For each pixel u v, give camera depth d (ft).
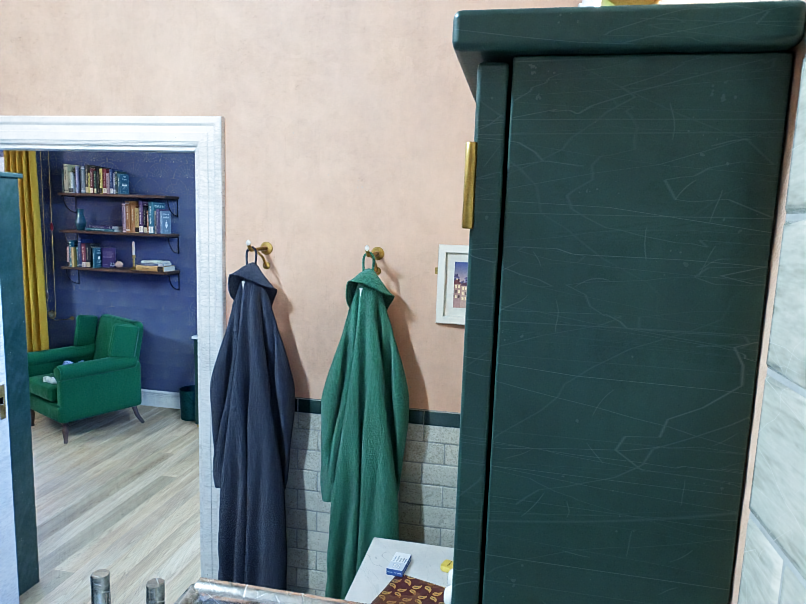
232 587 1.078
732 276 1.078
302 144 6.626
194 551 10.701
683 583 1.166
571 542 1.199
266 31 6.540
